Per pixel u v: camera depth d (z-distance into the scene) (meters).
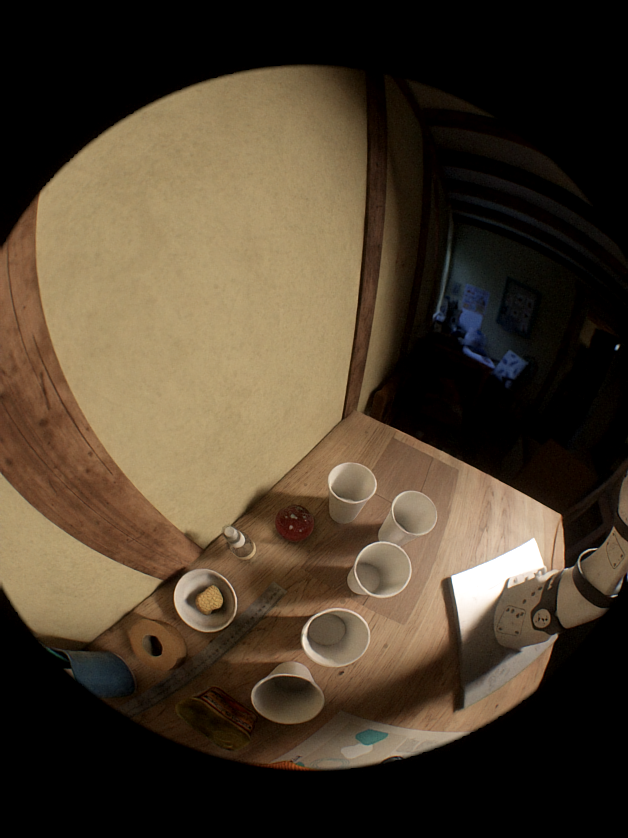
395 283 0.545
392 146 0.188
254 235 0.162
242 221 0.142
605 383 0.821
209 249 0.137
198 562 0.285
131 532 0.165
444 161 0.400
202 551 0.298
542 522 0.295
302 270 0.243
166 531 0.215
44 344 0.055
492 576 0.231
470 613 0.187
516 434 1.855
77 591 0.087
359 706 0.093
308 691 0.113
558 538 0.238
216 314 0.182
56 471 0.082
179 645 0.143
